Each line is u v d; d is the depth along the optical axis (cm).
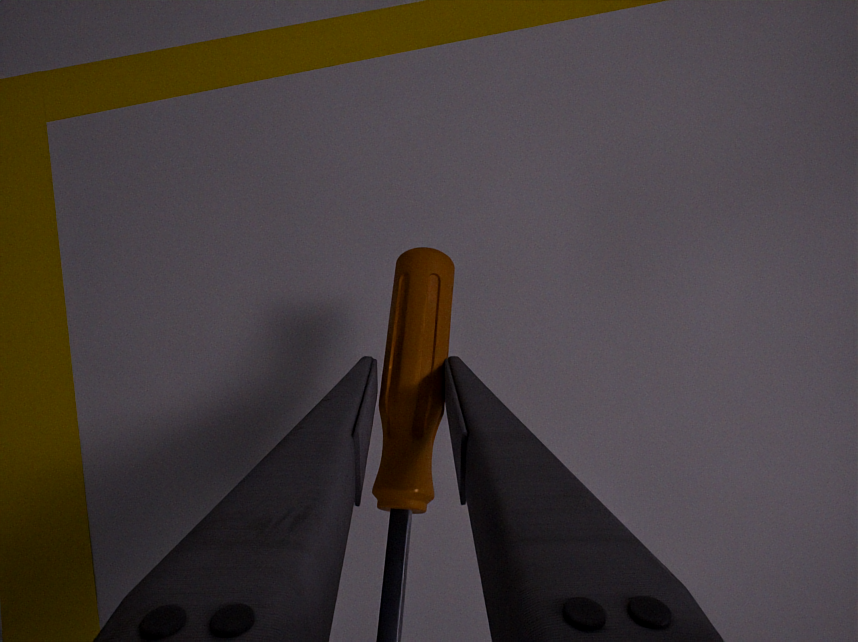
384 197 28.0
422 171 28.6
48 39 30.6
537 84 30.8
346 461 10.5
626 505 23.4
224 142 28.8
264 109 29.6
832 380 25.6
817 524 23.4
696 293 26.9
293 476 9.3
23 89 29.4
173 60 30.4
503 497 8.7
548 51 31.7
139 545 22.2
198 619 6.0
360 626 21.5
